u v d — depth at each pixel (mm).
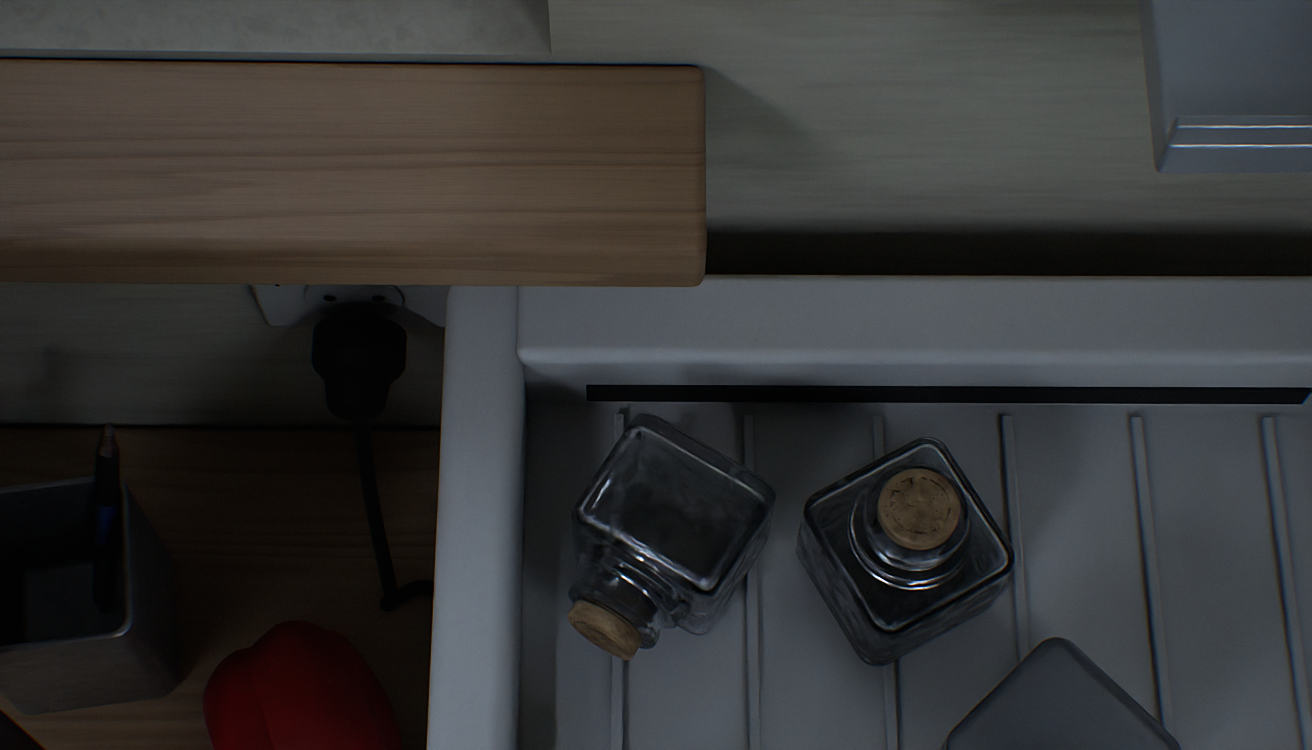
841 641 724
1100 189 754
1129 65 677
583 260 651
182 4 676
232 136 660
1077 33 660
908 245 794
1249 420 758
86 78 667
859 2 643
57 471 948
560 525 739
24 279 664
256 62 675
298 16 675
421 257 649
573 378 737
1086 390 744
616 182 655
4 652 818
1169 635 726
